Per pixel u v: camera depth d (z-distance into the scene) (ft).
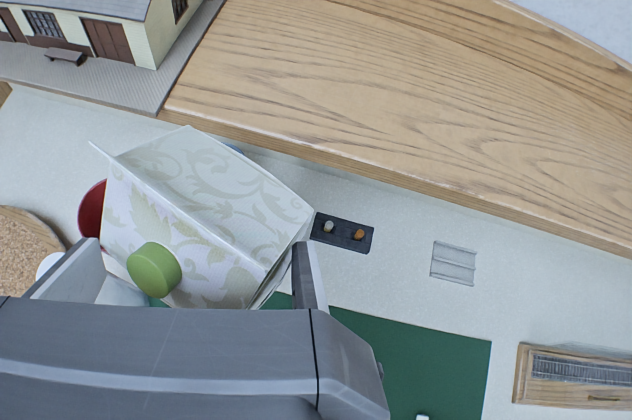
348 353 0.280
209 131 0.772
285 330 0.275
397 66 0.862
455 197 0.779
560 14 0.838
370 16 0.923
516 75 0.931
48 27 0.658
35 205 1.472
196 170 0.456
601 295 1.739
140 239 0.421
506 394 1.468
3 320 0.240
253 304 0.492
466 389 1.449
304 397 0.232
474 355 1.514
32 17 0.634
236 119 0.735
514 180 0.785
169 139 0.476
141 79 0.721
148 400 0.213
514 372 1.514
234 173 0.492
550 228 0.794
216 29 0.826
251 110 0.748
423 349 1.496
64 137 1.625
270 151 1.695
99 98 0.689
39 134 1.609
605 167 0.861
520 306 1.646
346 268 1.598
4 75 0.677
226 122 0.733
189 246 0.397
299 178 1.732
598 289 1.750
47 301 0.270
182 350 0.246
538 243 1.799
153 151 0.440
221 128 0.751
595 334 1.643
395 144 0.769
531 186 0.787
